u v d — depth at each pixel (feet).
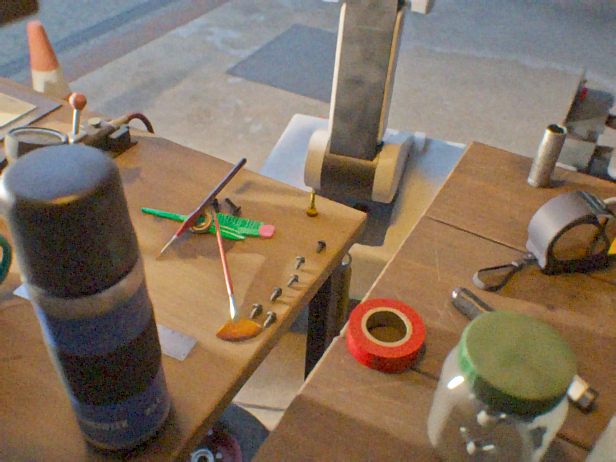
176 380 1.814
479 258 1.891
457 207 2.088
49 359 1.858
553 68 9.517
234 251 2.262
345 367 1.554
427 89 8.823
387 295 1.755
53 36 9.839
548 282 1.816
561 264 1.830
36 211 1.074
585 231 1.754
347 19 3.672
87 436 1.582
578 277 1.840
